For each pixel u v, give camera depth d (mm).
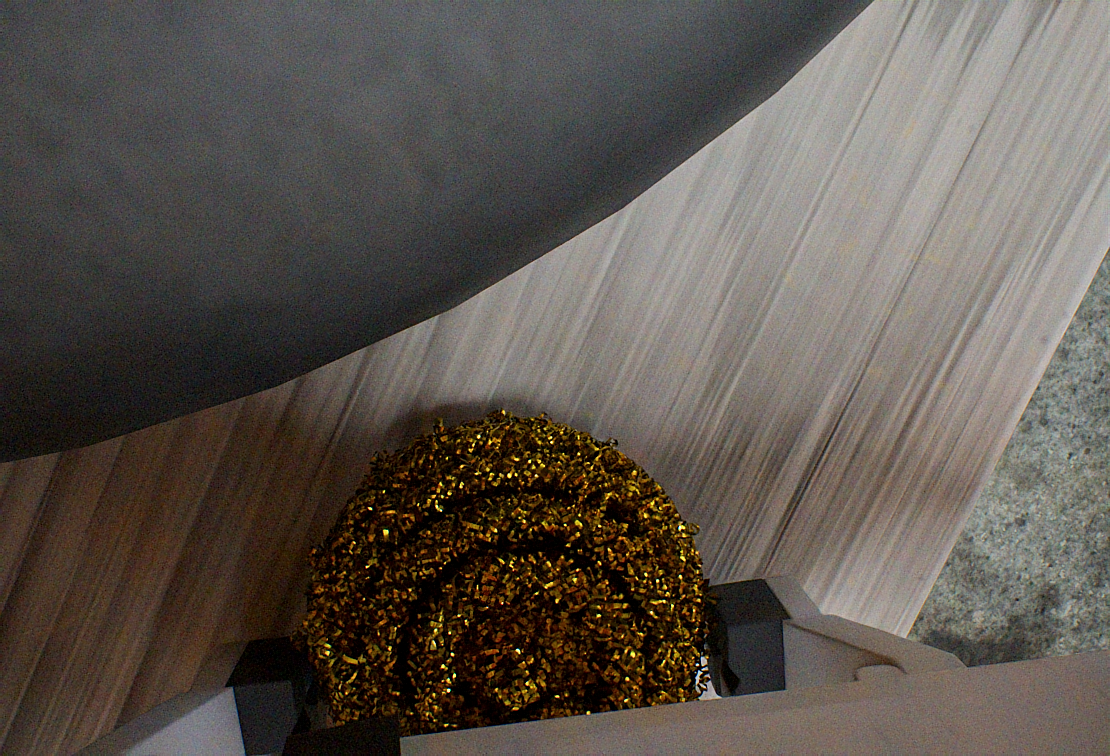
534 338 149
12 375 72
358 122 65
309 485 149
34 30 57
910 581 160
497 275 96
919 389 156
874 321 154
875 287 153
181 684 152
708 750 90
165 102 61
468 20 64
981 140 151
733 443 154
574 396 151
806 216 150
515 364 149
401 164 69
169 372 77
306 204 68
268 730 132
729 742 91
